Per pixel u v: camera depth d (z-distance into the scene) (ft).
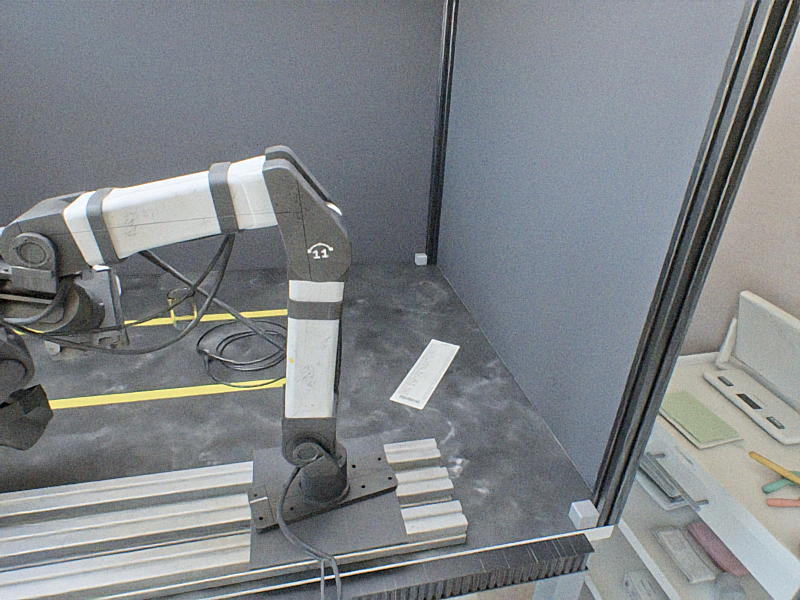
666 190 1.989
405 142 4.535
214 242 4.574
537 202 2.993
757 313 3.911
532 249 3.090
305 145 4.359
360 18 4.006
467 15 3.863
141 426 2.890
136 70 3.840
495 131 3.502
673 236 1.836
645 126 2.080
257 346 3.649
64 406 3.005
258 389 3.226
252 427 2.924
